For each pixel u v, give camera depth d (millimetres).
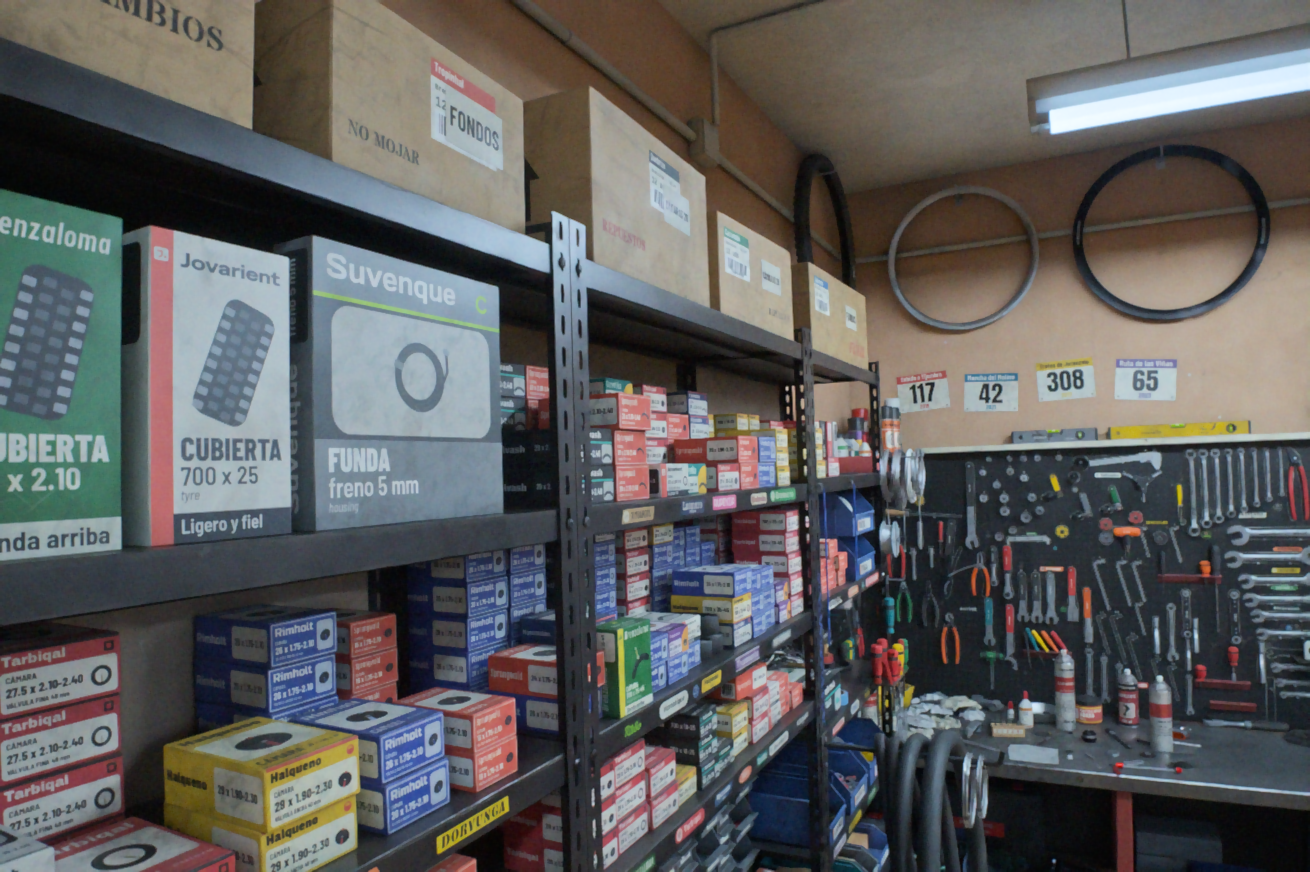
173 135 550
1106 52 2260
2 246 471
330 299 693
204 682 846
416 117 791
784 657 2129
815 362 1894
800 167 2822
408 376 771
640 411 1169
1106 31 2145
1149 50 2248
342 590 1044
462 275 1033
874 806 2867
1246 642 2739
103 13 514
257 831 618
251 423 619
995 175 3179
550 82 1537
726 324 1423
